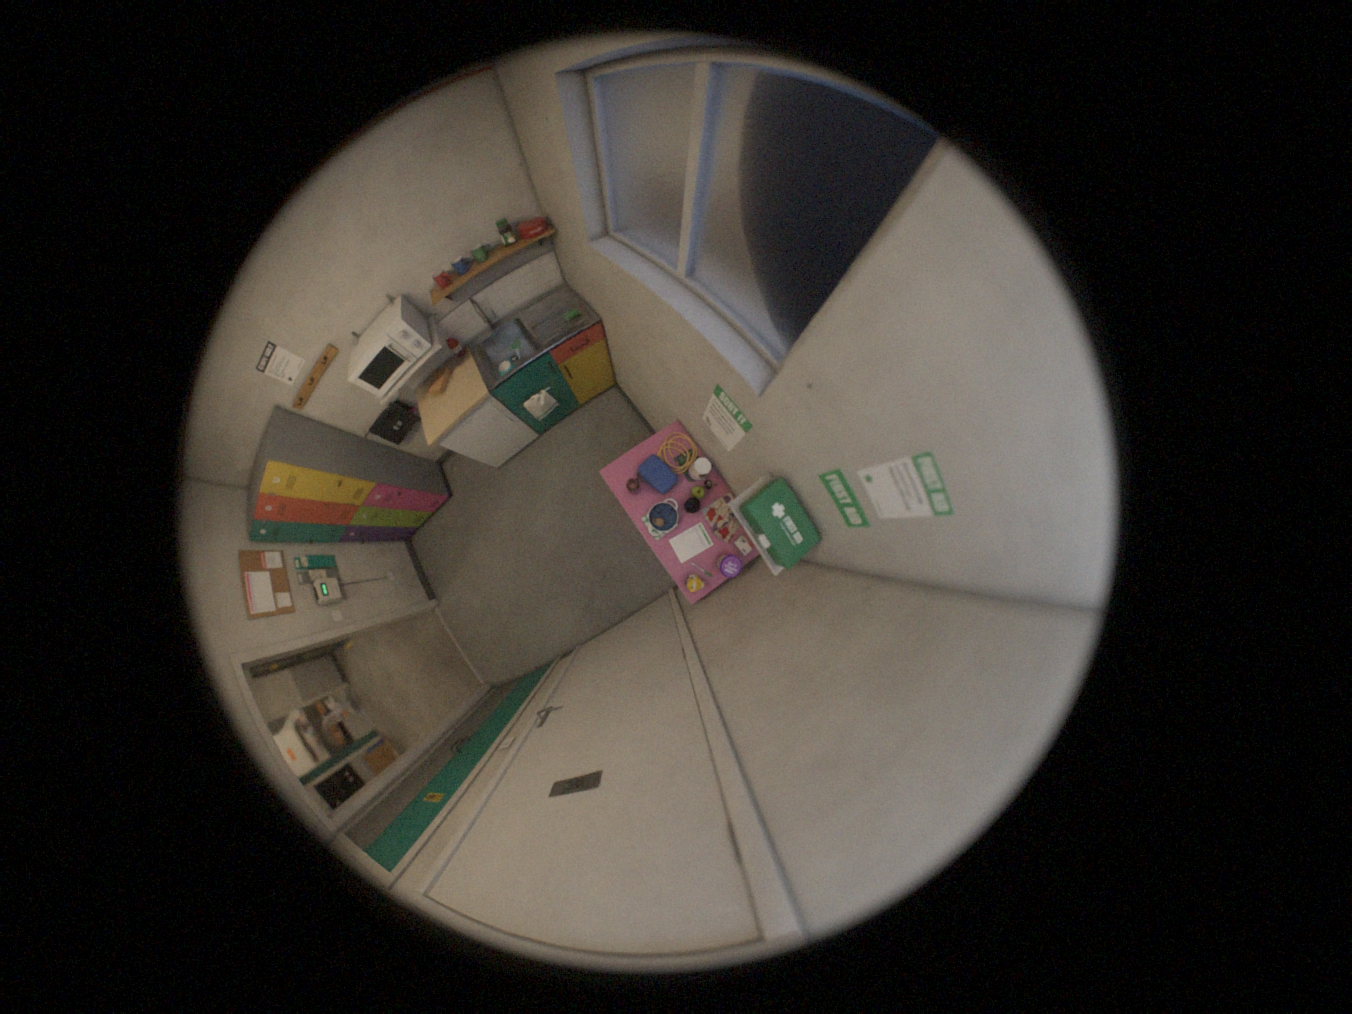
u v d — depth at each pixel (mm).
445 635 1918
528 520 2056
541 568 2010
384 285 541
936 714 137
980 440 161
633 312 941
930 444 260
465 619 1945
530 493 2083
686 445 1362
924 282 121
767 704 452
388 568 1567
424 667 1857
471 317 1140
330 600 803
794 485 763
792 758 274
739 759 341
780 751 306
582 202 528
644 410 1907
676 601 1596
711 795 280
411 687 1808
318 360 480
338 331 495
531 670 1896
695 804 272
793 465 707
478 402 1258
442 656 1886
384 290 564
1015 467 108
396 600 1480
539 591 1987
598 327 1366
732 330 656
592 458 2115
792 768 252
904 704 206
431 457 1940
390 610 1360
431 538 2034
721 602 1190
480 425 1468
